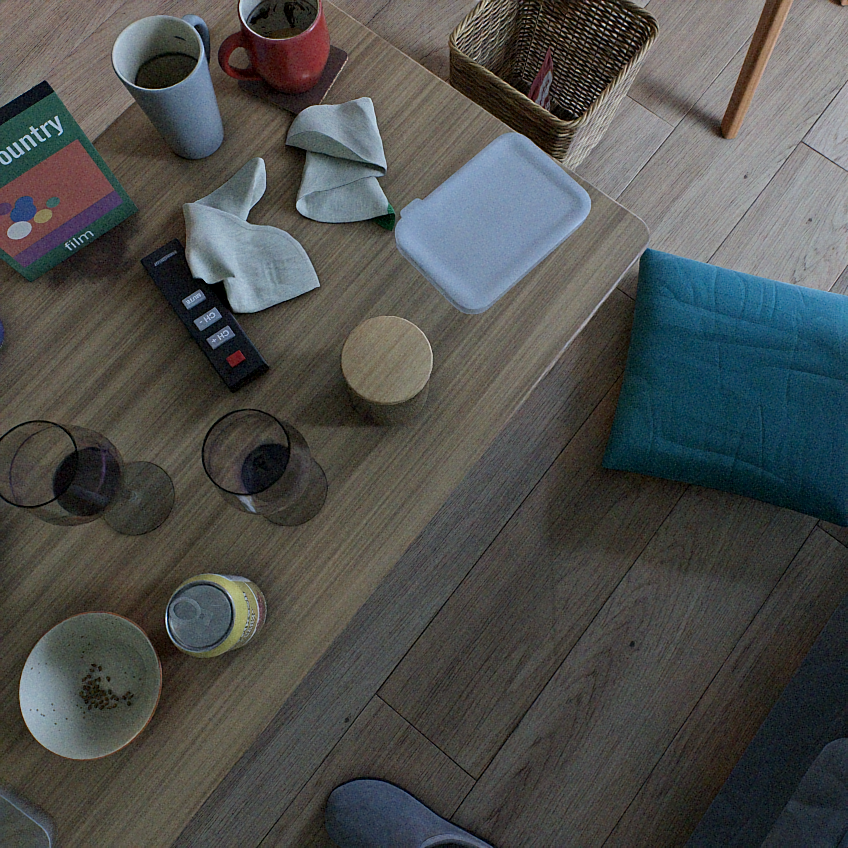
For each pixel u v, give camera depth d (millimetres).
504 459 1144
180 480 700
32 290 745
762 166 1272
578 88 1306
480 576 1101
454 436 712
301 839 1014
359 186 766
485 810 1025
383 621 1084
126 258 754
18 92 1293
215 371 726
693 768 1040
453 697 1060
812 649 944
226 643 563
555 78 1249
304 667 660
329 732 1047
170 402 718
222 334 712
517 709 1057
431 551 1109
